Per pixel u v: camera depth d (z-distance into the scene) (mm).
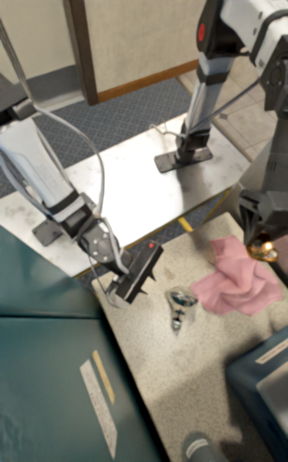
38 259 299
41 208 468
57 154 1927
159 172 764
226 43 440
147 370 559
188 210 714
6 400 112
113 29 1712
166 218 695
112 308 616
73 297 412
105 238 413
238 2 353
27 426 118
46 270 313
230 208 745
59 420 153
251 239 374
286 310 617
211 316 610
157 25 1842
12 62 1724
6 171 393
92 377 279
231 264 634
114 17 1649
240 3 350
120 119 2095
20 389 127
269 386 391
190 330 596
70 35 1739
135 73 2110
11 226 681
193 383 549
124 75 2074
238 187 667
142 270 420
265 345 549
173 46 2065
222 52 452
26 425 118
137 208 708
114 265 482
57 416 153
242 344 583
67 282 422
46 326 210
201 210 1721
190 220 1686
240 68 2194
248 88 411
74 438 162
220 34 425
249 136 2021
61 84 2037
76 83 2095
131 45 1877
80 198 449
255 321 605
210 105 555
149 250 439
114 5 1588
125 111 2136
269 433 410
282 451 394
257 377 434
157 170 767
